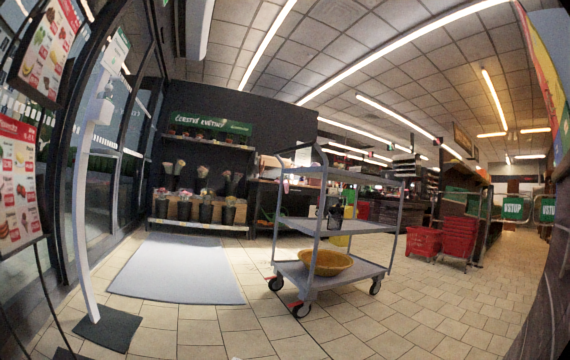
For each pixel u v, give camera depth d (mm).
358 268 1339
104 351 358
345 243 2738
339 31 2244
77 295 580
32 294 278
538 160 3258
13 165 148
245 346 700
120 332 511
